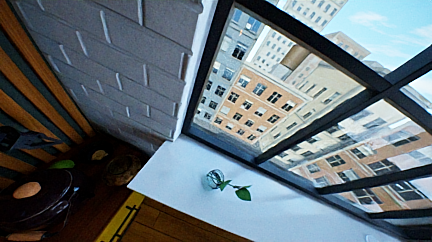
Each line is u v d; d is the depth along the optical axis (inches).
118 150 21.28
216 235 32.55
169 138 17.71
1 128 8.93
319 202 21.97
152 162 14.43
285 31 8.22
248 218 14.13
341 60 8.23
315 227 17.12
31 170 13.97
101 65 11.51
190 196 13.31
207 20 7.82
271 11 7.64
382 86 8.44
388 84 8.24
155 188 12.42
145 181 12.51
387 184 15.09
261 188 18.66
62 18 9.03
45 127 13.59
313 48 8.33
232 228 12.57
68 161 15.46
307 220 17.53
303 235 15.32
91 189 14.81
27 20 10.21
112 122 19.84
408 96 8.30
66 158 16.92
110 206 15.24
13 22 8.19
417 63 7.31
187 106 15.39
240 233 12.51
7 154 11.51
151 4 6.78
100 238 14.10
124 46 9.28
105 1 7.29
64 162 14.99
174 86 10.65
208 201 13.73
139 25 8.09
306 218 17.74
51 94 13.29
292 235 14.71
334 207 22.71
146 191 11.86
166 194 12.44
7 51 8.98
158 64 9.54
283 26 7.98
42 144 10.77
